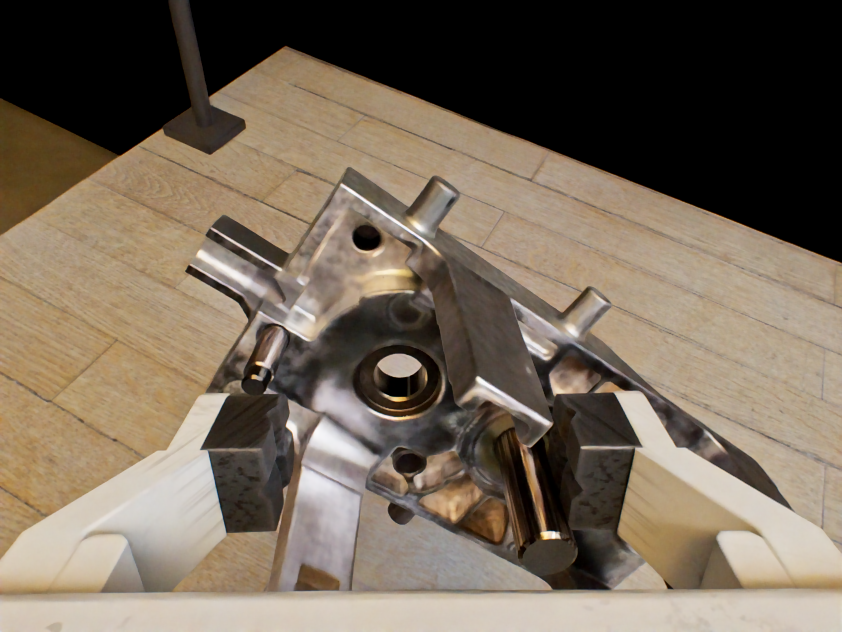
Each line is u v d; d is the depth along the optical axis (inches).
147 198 21.47
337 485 4.29
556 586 5.25
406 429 4.51
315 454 4.36
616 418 3.66
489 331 3.17
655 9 35.36
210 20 52.60
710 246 23.49
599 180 25.34
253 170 23.12
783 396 19.25
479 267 4.12
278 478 3.81
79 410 16.12
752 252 23.56
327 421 4.43
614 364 4.37
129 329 17.92
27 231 19.84
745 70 35.32
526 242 22.38
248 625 2.05
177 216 21.09
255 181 22.73
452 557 14.85
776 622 2.06
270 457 3.60
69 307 18.16
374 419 4.46
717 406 18.69
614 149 42.73
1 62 73.60
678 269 22.44
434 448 4.60
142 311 18.38
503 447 4.44
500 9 39.72
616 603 2.14
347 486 4.34
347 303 4.12
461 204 23.31
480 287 3.74
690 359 19.76
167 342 17.79
